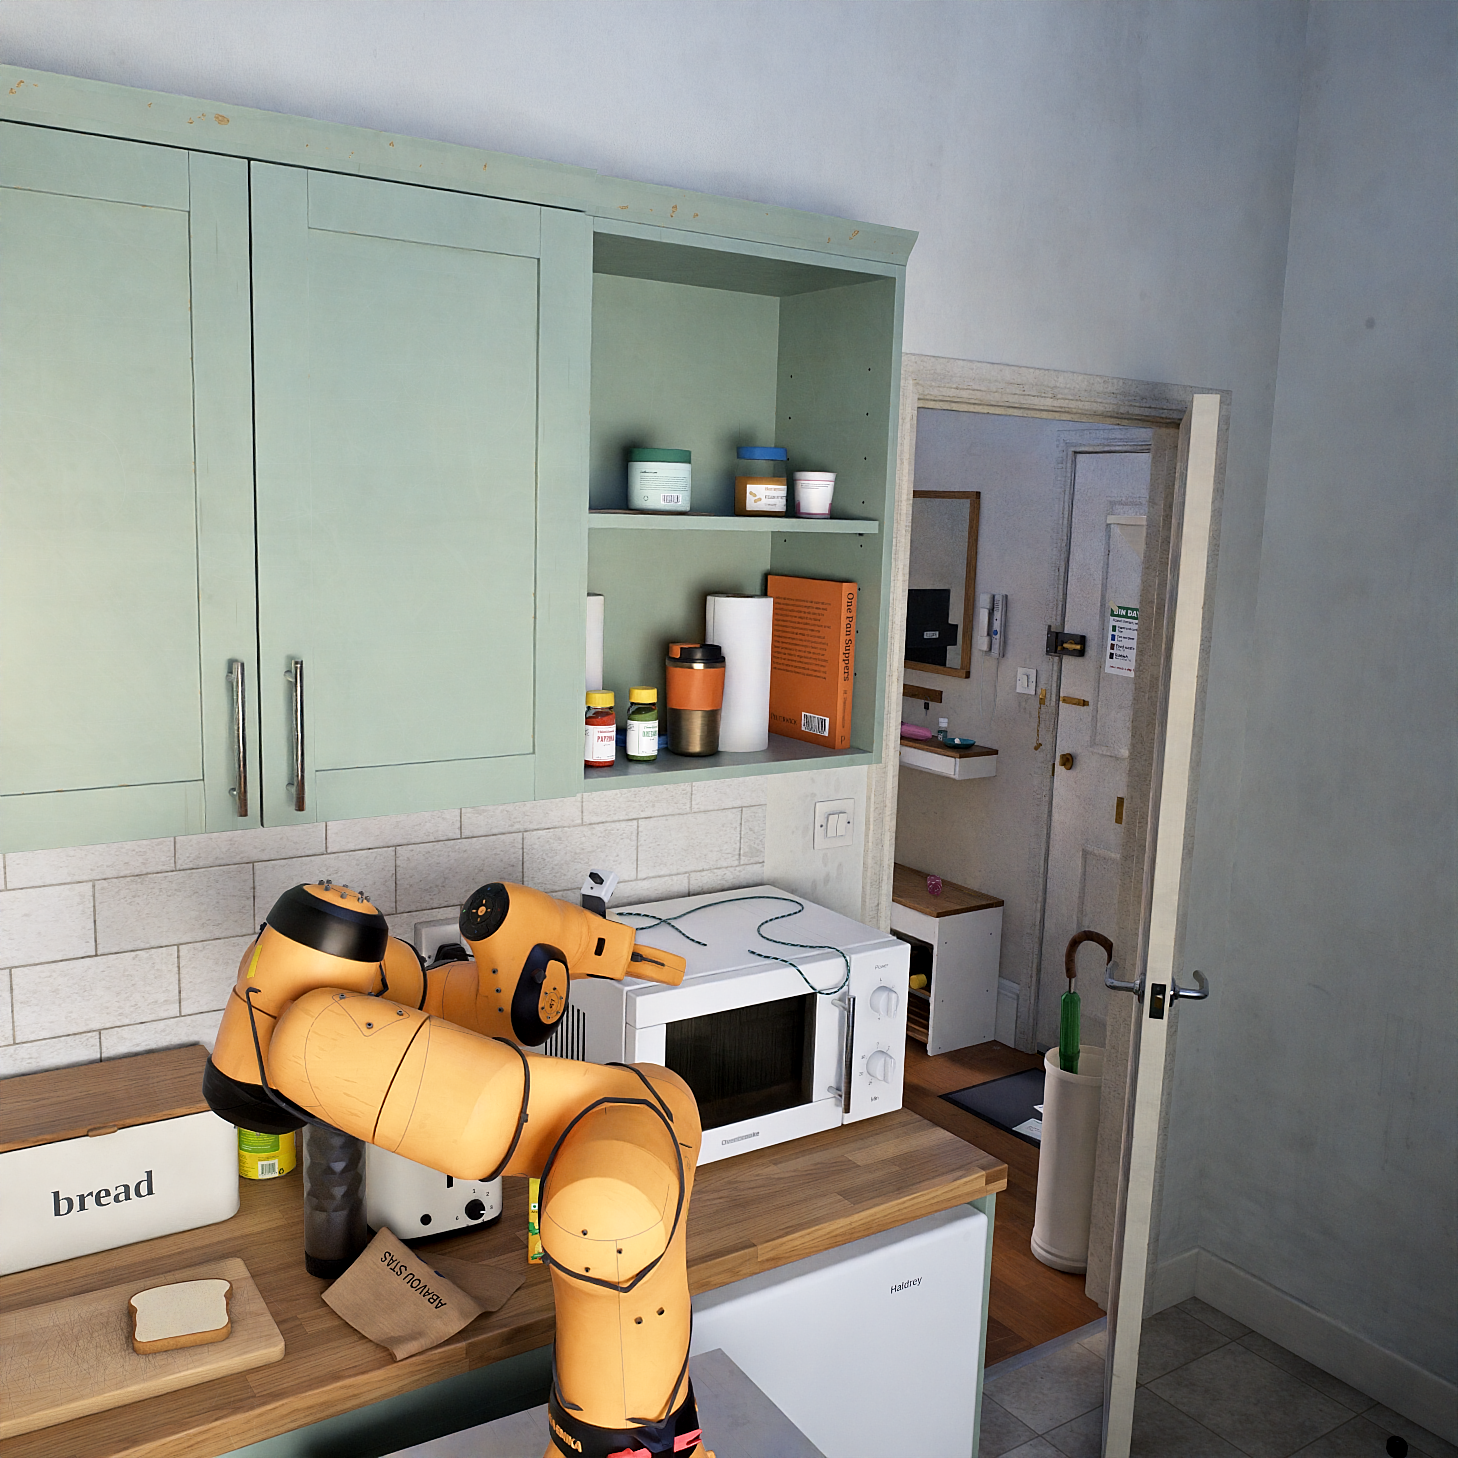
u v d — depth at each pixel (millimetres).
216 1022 1901
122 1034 1833
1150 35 2624
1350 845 2908
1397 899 2829
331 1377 1425
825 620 2118
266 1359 1439
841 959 1966
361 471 1593
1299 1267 3069
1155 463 2969
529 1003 1537
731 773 1961
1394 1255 2881
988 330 2506
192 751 1534
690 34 2089
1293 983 3040
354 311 1561
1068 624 4496
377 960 1215
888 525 2053
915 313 2407
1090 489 4386
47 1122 1616
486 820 2084
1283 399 2972
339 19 1805
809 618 2150
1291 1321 3077
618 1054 1831
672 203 1760
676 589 2196
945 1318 1922
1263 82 2821
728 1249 1698
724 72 2131
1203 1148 3250
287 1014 1117
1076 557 4451
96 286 1413
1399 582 2784
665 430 2143
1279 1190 3100
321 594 1588
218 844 1867
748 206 1815
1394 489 2780
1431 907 2771
